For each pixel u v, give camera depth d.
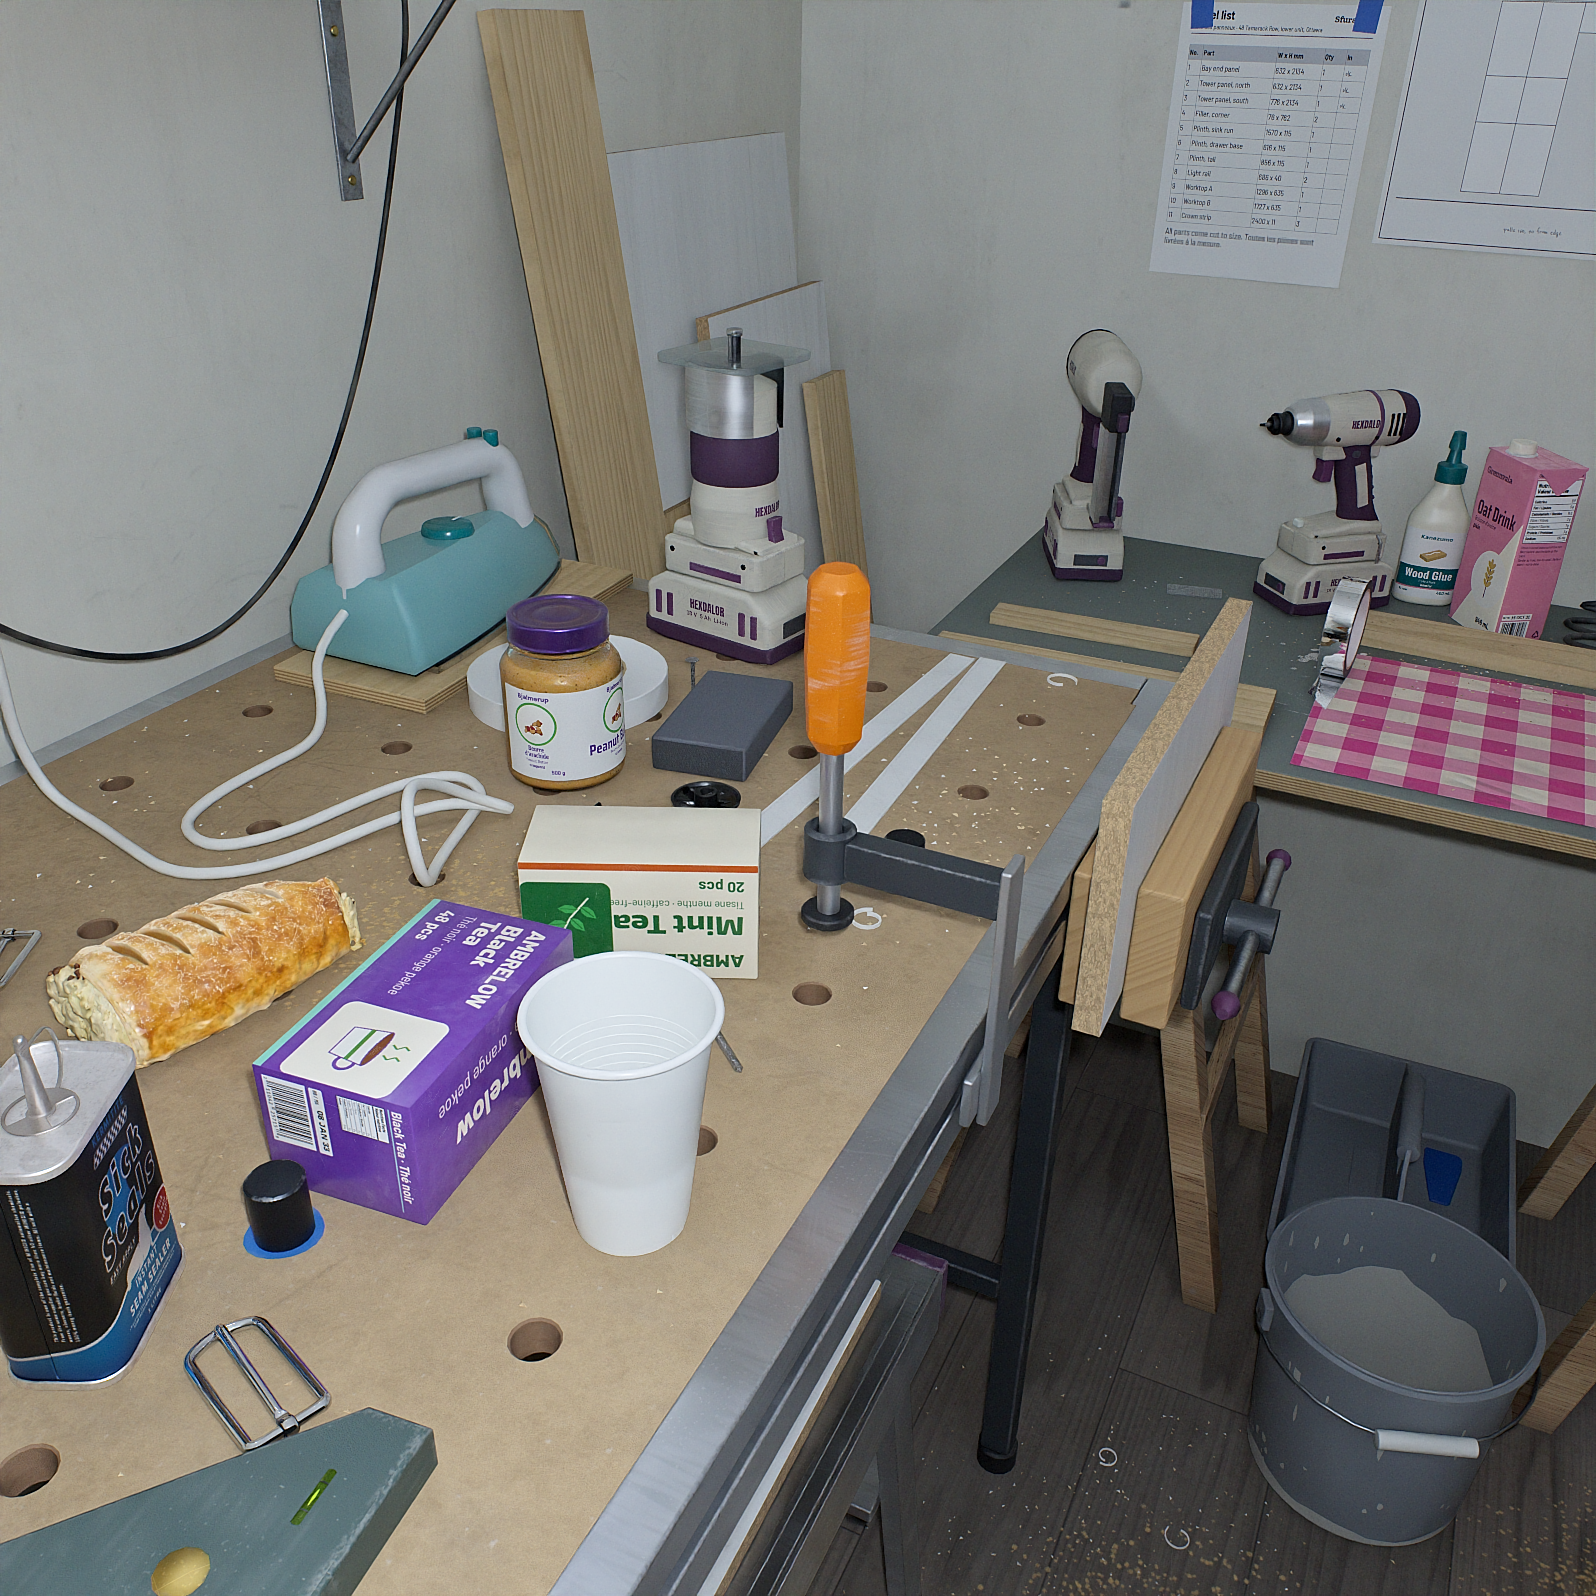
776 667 1.154
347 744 1.018
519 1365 0.558
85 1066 0.547
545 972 0.683
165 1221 0.579
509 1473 0.517
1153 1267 1.768
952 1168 1.833
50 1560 0.461
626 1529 0.499
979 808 0.957
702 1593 0.854
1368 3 1.501
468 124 1.261
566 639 0.915
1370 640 1.539
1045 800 0.969
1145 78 1.623
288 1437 0.503
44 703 1.003
